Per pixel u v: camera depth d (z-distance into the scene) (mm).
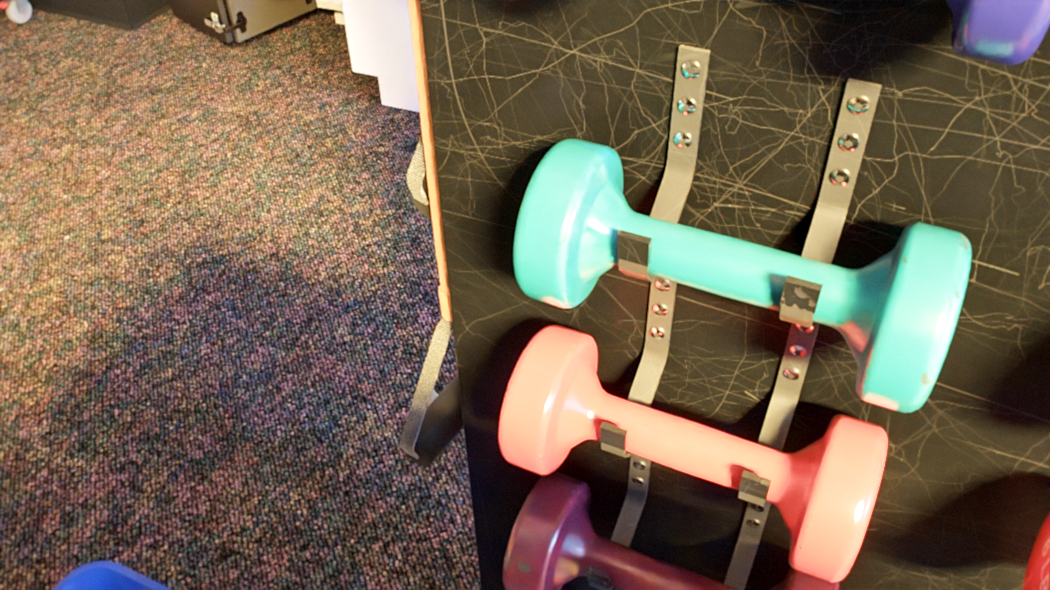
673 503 597
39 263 1800
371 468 1411
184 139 2129
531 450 470
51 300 1716
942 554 514
